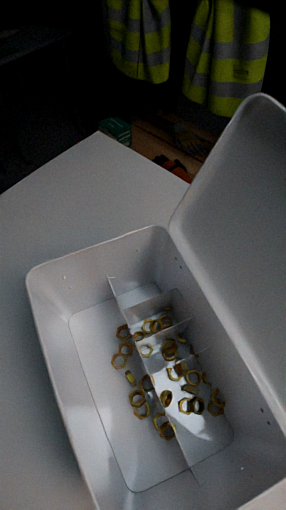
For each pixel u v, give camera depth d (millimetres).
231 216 284
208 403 402
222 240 300
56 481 348
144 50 788
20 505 326
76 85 2358
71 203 599
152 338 370
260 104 228
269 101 219
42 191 616
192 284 319
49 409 398
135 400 406
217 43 591
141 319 456
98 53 2765
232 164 271
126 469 358
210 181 301
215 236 308
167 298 414
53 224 569
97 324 463
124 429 385
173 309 452
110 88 2328
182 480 325
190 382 412
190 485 297
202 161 1202
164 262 401
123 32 760
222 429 388
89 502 337
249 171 255
